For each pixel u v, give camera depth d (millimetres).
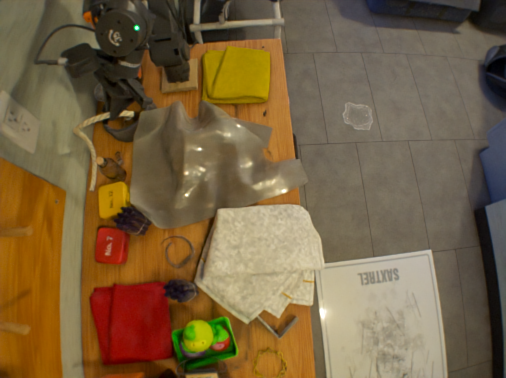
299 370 564
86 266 616
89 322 585
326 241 1428
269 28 1768
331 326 1322
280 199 655
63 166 580
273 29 1766
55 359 454
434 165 1531
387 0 1656
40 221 469
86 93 675
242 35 1753
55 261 502
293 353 573
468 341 1291
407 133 1579
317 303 1354
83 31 642
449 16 1749
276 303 591
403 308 1338
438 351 1280
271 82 733
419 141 1567
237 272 584
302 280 596
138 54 435
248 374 562
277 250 594
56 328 475
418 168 1526
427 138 1573
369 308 1341
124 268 616
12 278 384
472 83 1681
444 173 1519
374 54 1720
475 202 1477
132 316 573
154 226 640
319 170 1522
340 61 1702
